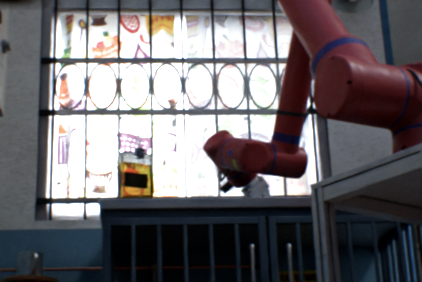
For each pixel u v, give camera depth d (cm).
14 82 318.3
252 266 243.9
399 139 224.6
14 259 296.7
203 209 255.1
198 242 291.8
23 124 313.1
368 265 304.3
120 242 288.4
